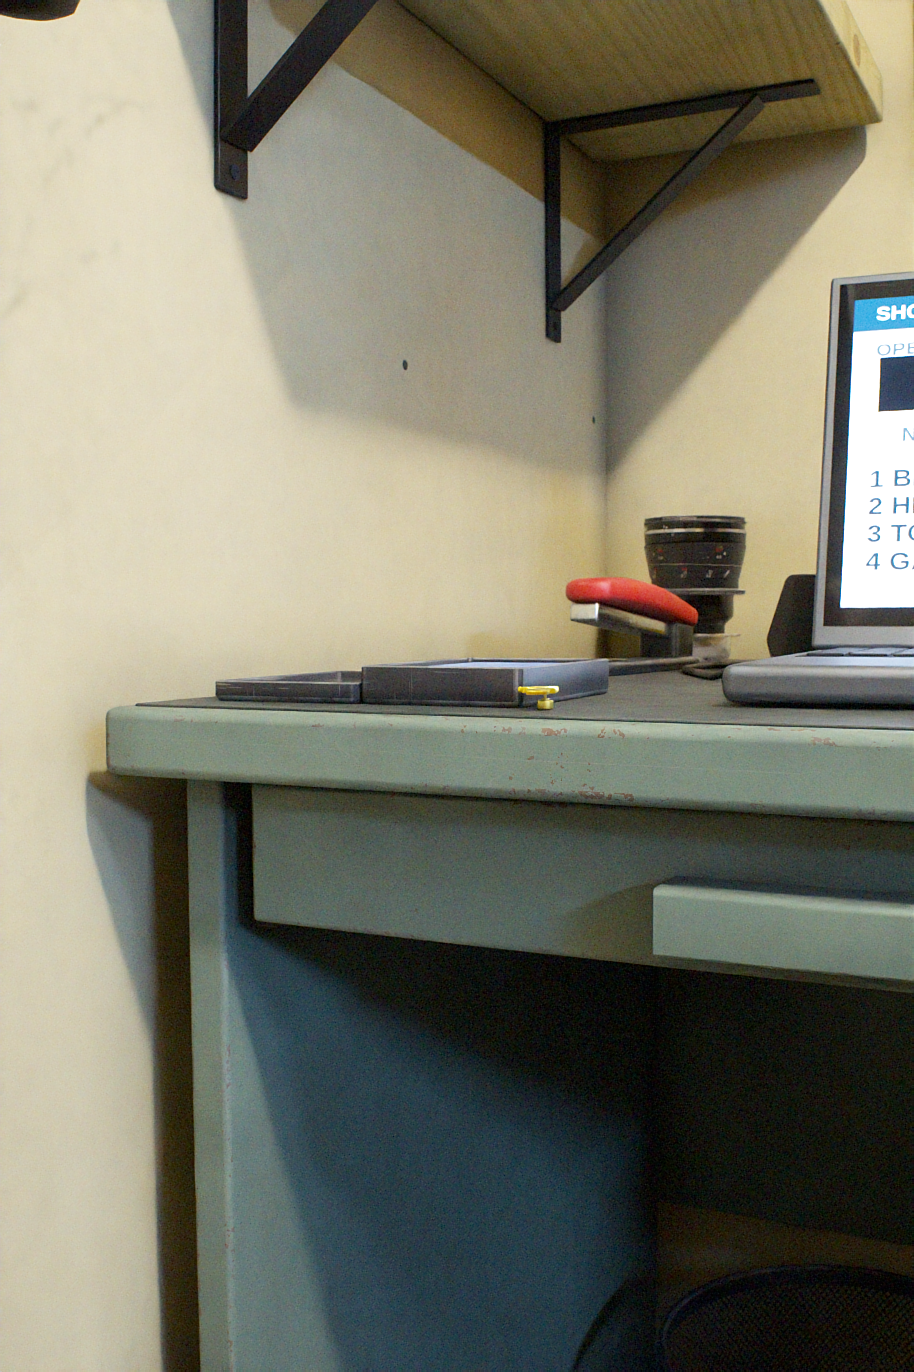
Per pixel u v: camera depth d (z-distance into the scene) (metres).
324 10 0.637
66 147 0.576
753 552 1.114
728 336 1.115
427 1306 0.764
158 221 0.632
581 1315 0.984
